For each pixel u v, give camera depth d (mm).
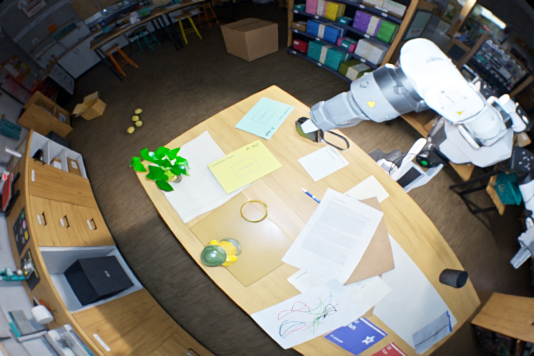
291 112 682
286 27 2446
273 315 458
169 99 1923
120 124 1869
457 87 118
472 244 1177
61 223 878
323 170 600
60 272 882
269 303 474
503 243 1080
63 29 1302
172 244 1401
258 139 650
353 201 556
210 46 2301
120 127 1852
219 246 391
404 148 1567
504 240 1090
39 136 1031
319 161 611
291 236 540
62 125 1767
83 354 289
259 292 488
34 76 1473
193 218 572
